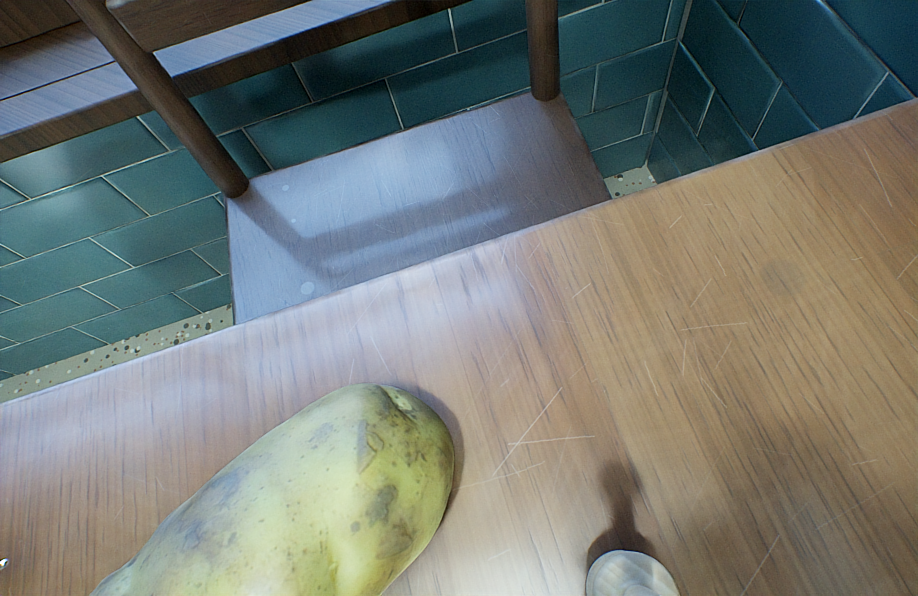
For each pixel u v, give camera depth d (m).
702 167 0.859
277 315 0.205
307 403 0.188
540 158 0.567
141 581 0.121
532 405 0.176
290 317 0.203
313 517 0.121
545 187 0.551
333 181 0.598
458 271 0.200
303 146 0.785
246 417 0.190
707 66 0.753
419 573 0.161
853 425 0.158
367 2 0.569
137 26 0.445
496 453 0.171
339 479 0.125
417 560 0.162
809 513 0.151
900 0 0.451
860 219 0.184
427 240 0.548
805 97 0.590
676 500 0.158
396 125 0.800
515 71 0.772
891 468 0.153
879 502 0.150
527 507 0.163
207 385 0.197
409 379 0.186
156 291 0.990
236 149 0.757
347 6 0.571
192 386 0.198
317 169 0.609
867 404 0.160
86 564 0.177
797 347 0.170
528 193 0.552
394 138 0.609
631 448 0.166
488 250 0.201
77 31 0.629
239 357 0.200
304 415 0.145
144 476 0.187
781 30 0.593
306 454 0.131
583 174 0.551
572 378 0.177
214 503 0.127
